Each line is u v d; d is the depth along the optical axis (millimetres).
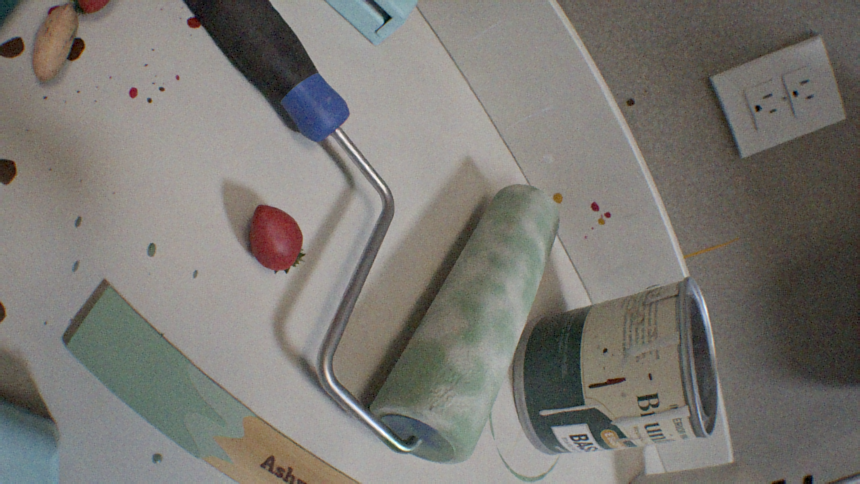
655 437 236
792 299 320
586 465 339
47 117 120
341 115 204
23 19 108
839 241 267
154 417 129
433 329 207
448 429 172
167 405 134
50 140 121
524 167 376
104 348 122
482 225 271
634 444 251
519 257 245
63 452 100
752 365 377
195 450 136
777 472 424
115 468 113
